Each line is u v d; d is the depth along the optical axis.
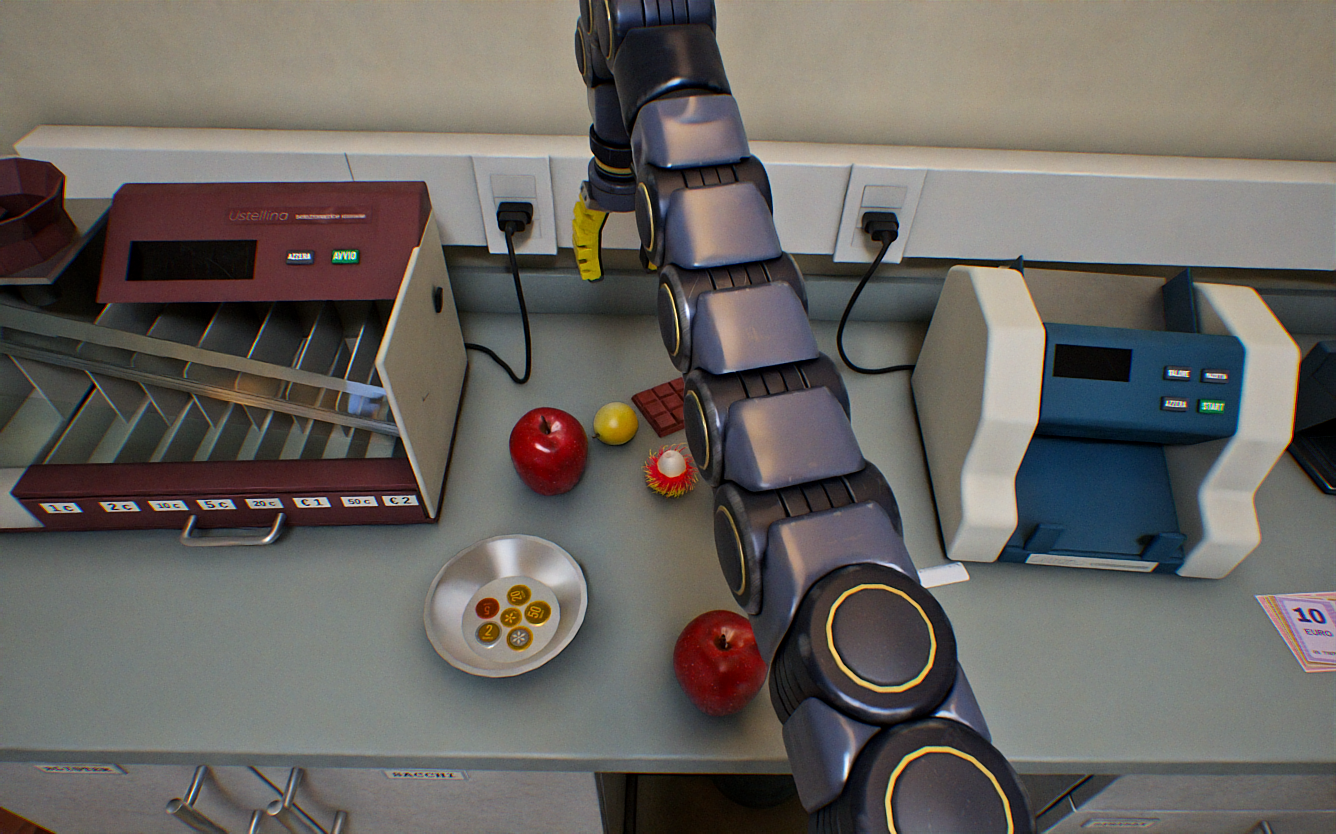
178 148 0.758
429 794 0.711
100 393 0.762
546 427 0.710
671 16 0.366
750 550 0.276
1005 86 0.754
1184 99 0.761
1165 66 0.738
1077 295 0.739
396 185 0.690
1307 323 0.956
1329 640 0.662
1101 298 0.738
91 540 0.705
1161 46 0.724
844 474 0.291
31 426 0.711
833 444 0.296
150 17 0.710
